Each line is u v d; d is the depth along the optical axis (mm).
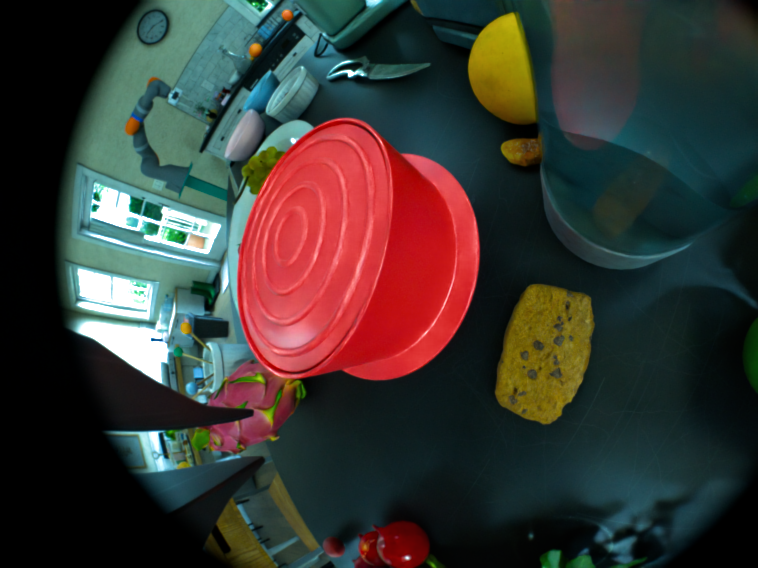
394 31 296
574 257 128
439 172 123
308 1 253
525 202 149
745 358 60
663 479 71
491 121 175
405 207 73
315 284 75
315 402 185
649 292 106
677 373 88
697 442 69
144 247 1738
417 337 102
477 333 142
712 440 65
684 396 82
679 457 71
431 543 108
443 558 100
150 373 1810
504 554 88
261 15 1276
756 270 76
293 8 1343
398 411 150
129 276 1680
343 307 66
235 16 1100
